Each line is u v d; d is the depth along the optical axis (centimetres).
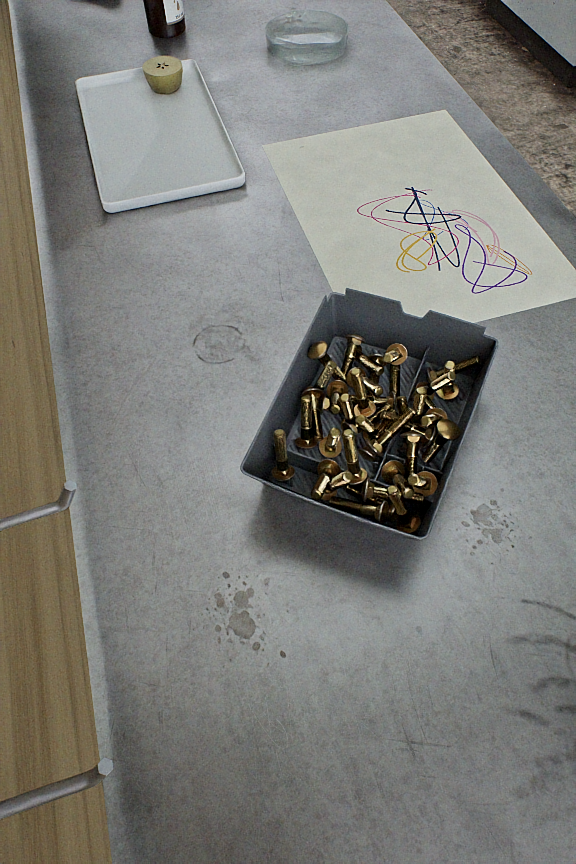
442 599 54.9
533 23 272.3
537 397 66.6
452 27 296.9
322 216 83.8
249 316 74.1
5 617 32.7
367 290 76.0
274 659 52.4
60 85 103.9
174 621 54.3
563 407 65.8
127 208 84.9
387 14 115.1
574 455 62.6
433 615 54.1
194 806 46.7
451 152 91.1
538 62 277.5
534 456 62.6
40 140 95.2
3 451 39.7
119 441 64.7
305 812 46.3
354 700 50.5
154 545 58.3
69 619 44.7
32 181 89.5
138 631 53.9
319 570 56.6
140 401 67.5
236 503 60.5
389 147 92.1
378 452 58.7
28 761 30.8
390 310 65.7
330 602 54.9
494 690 50.7
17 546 37.6
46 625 39.2
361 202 85.2
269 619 54.2
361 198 85.7
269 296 75.8
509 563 56.5
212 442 64.4
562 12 254.2
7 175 65.4
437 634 53.2
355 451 55.9
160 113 98.0
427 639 53.0
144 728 49.7
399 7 309.4
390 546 57.7
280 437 57.6
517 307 73.9
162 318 74.2
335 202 85.4
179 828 45.9
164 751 48.7
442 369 65.5
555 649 52.3
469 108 97.4
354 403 63.9
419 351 68.4
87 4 120.0
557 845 44.9
